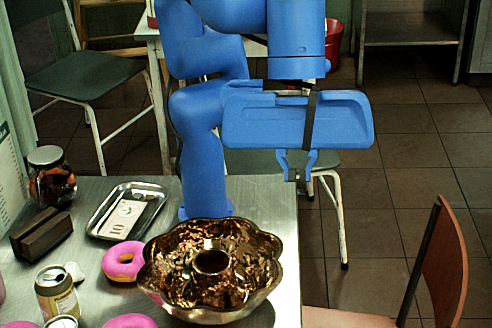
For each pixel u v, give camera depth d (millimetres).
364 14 3356
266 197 1504
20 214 1487
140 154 3096
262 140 859
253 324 1182
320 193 2778
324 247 2486
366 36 3518
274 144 858
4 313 1229
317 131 844
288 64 818
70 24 2970
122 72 2815
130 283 1284
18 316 1221
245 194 1518
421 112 3327
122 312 1219
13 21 2725
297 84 853
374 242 2498
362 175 2877
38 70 3942
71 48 3915
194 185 1367
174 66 1255
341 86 3606
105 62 2909
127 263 1333
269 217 1442
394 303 2229
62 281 1130
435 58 3862
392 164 2941
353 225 2589
